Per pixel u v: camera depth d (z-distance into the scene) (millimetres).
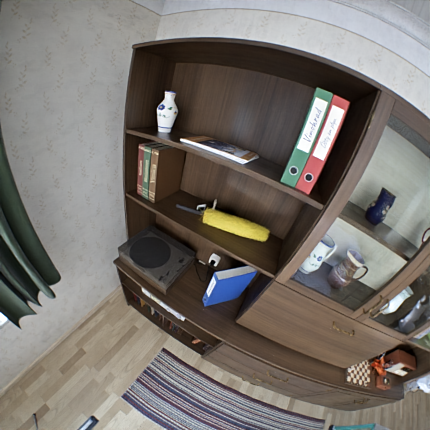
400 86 297
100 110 703
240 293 1055
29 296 518
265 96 616
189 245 1278
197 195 1038
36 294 616
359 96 341
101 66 553
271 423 805
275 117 642
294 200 769
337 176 430
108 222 1160
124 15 435
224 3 436
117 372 1000
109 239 1242
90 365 962
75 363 919
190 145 625
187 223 822
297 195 492
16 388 464
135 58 512
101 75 586
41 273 634
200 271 1215
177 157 878
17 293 496
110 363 1042
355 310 511
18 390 463
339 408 748
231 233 836
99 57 513
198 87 726
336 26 310
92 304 1315
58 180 682
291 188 496
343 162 411
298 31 401
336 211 427
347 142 418
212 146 636
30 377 618
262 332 859
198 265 1255
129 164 839
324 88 447
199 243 1216
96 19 359
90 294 1248
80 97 568
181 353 1292
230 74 630
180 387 1032
